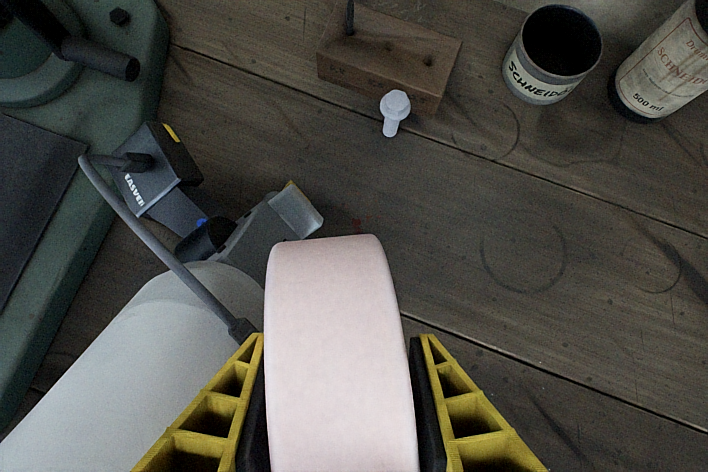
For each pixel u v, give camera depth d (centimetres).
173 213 29.2
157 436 15.8
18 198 40.0
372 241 10.5
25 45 38.7
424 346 10.2
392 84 43.4
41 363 41.1
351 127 46.6
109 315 42.2
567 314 43.4
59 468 13.8
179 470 8.2
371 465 8.1
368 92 46.4
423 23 49.3
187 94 46.8
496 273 44.0
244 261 26.5
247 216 31.1
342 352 8.4
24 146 41.0
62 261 39.4
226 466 7.3
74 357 41.3
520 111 47.5
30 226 39.6
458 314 43.1
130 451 14.9
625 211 45.6
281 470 8.0
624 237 45.1
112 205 20.6
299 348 8.4
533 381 42.1
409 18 49.4
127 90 42.8
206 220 29.5
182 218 29.4
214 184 44.9
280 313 8.8
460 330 42.8
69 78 42.1
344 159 45.9
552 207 45.5
